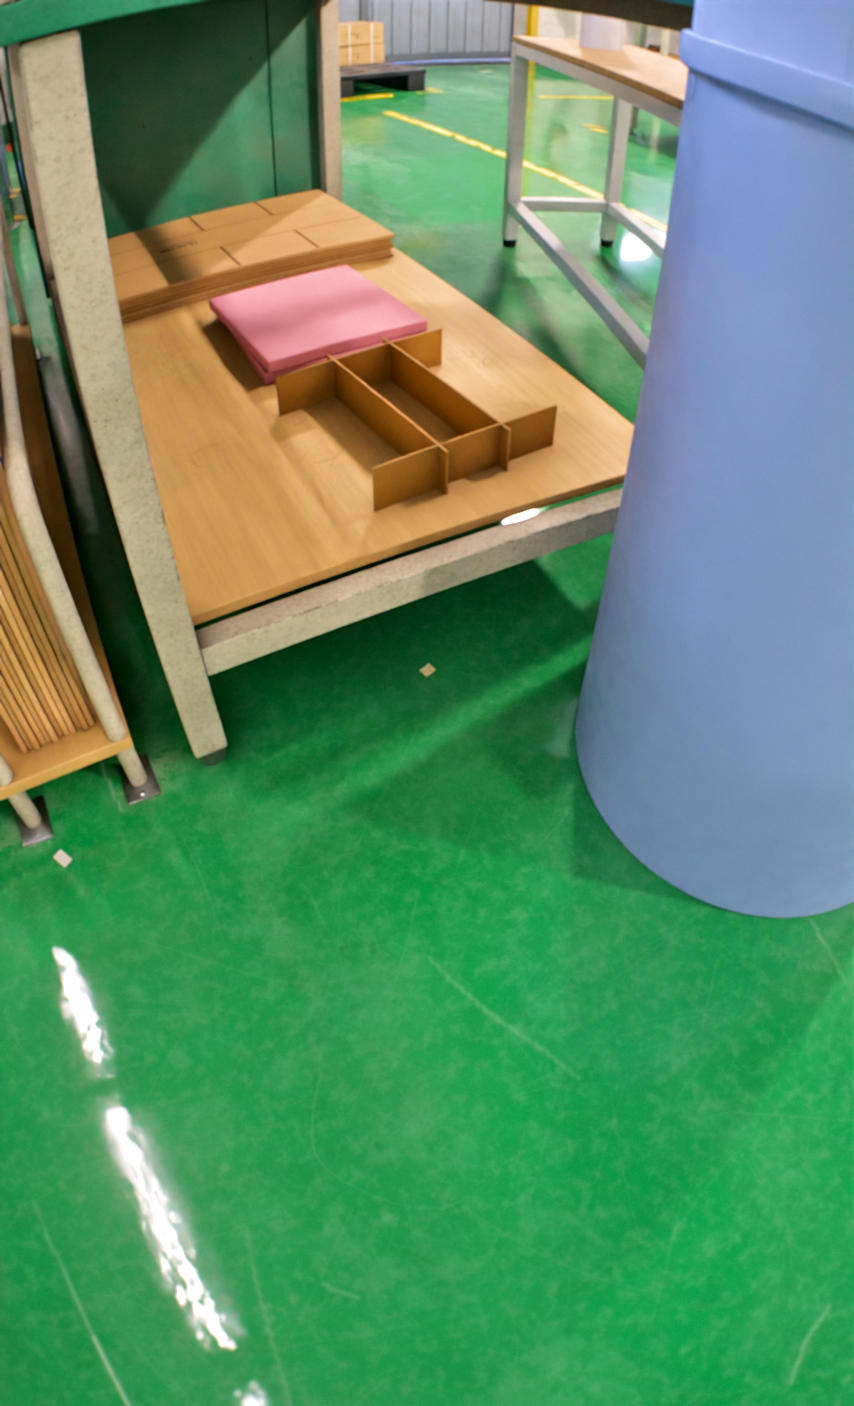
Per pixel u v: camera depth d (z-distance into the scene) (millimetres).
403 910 828
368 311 1182
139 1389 489
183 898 826
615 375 1527
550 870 860
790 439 470
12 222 2328
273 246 1366
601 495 977
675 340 540
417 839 882
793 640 558
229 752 947
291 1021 747
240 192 1621
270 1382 511
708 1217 618
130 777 894
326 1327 552
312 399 1064
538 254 1953
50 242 456
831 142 333
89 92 1267
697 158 443
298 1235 609
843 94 303
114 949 783
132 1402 478
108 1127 660
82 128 407
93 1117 665
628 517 699
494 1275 590
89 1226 592
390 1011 757
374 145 2791
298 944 799
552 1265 596
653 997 767
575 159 2713
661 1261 593
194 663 807
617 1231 615
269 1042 731
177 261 1337
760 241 413
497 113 3325
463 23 4643
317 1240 607
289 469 975
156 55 1275
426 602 1108
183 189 1549
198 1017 743
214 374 1133
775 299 425
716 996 766
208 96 1405
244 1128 674
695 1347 533
